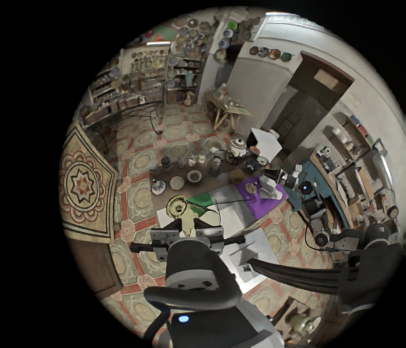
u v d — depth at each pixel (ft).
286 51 1.767
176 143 4.653
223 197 1.582
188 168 1.601
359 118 1.645
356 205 2.504
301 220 5.189
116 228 1.582
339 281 0.270
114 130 2.799
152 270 1.714
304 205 1.020
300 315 1.280
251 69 3.984
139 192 2.762
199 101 8.059
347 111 1.999
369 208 2.460
